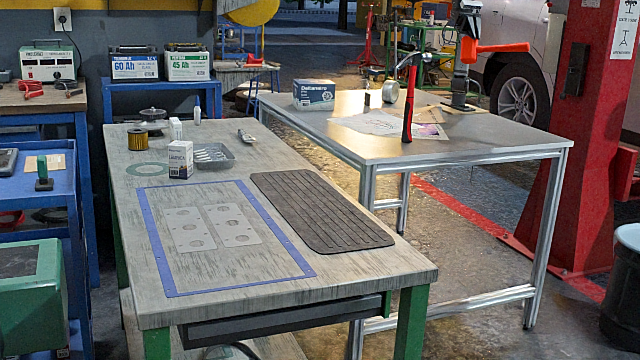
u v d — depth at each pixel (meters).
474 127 2.444
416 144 2.139
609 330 2.514
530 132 2.405
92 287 2.764
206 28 3.262
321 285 1.107
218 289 1.074
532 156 2.243
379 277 1.150
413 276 1.179
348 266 1.186
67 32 3.005
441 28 7.720
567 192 3.140
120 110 3.231
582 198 3.043
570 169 3.106
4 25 2.885
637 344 2.415
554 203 2.389
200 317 1.030
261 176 1.692
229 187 1.601
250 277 1.125
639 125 3.559
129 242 1.246
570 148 3.094
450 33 10.856
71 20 2.994
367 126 2.361
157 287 1.072
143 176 1.658
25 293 1.237
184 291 1.063
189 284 1.088
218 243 1.262
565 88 2.984
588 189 3.050
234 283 1.100
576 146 3.054
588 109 2.957
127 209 1.420
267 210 1.454
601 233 3.131
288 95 2.938
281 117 2.676
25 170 1.834
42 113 2.445
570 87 3.007
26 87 2.633
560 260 3.226
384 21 8.853
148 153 1.873
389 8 13.967
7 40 2.912
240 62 3.618
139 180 1.624
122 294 2.342
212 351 2.012
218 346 2.035
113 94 3.190
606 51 2.822
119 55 2.896
